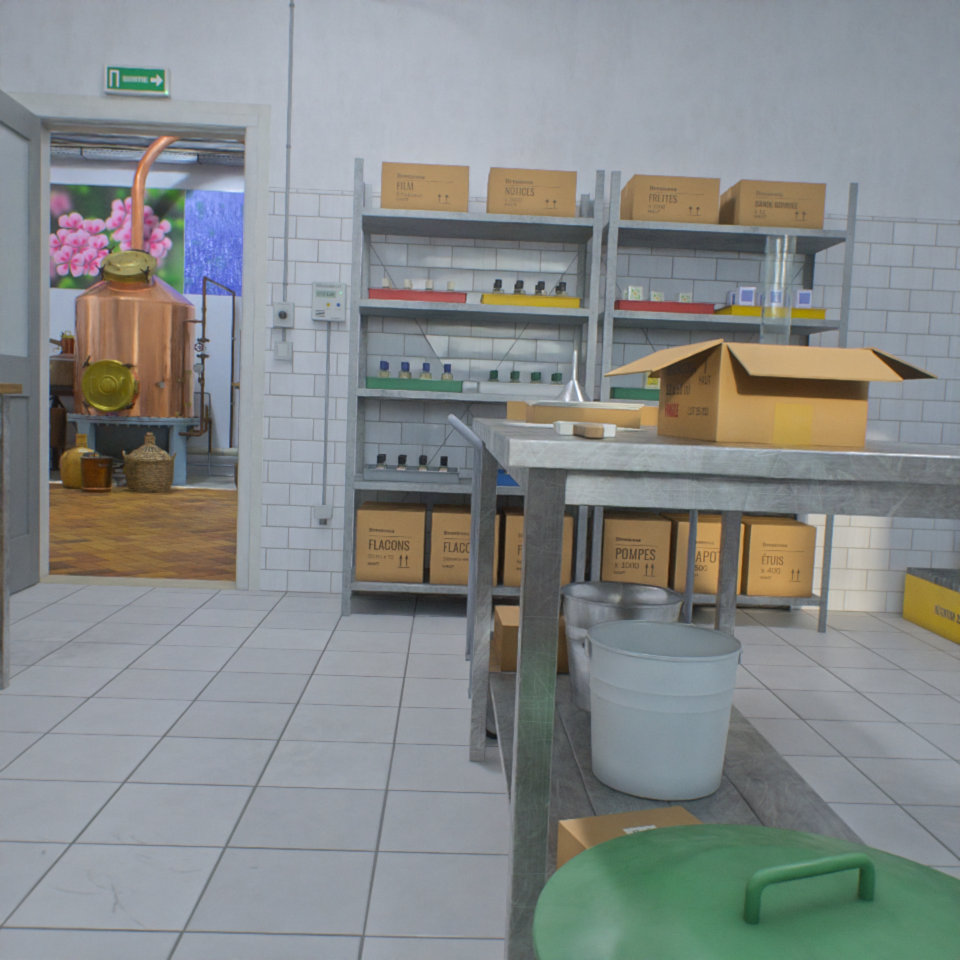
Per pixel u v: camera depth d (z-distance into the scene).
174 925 1.589
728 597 2.355
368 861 1.838
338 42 4.155
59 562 4.848
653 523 3.950
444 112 4.193
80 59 4.131
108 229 10.164
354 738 2.502
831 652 3.639
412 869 1.814
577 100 4.205
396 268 4.245
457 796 2.159
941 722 2.841
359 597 4.294
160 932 1.568
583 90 4.202
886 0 4.206
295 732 2.529
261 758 2.338
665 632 1.869
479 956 1.536
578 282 4.250
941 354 4.347
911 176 4.274
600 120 4.215
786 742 2.608
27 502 4.179
